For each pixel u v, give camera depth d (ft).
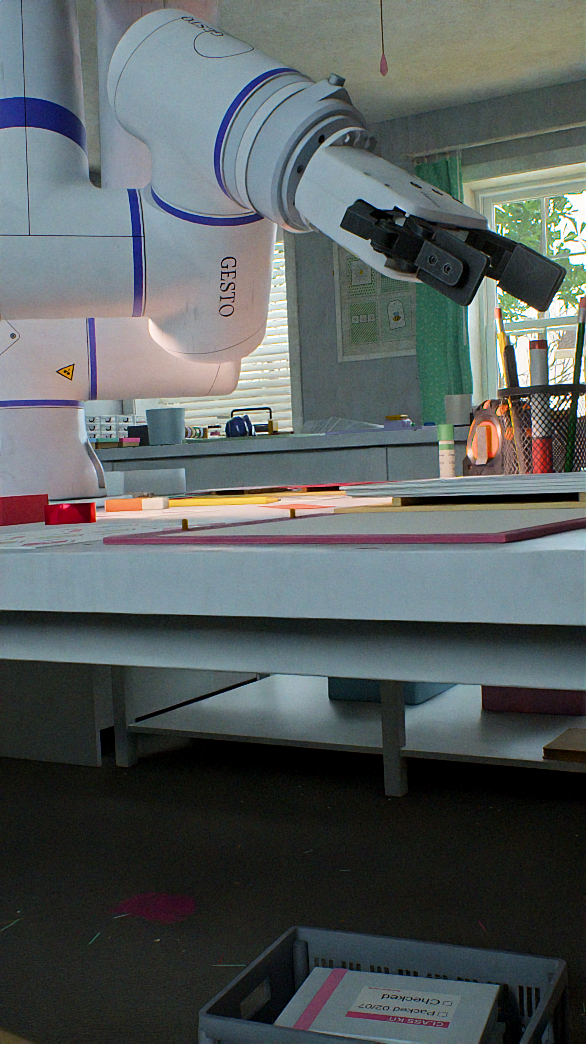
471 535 1.696
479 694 11.719
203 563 1.795
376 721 10.724
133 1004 6.123
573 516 2.031
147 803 9.830
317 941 5.570
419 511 2.530
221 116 2.653
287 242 19.214
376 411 18.674
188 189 2.848
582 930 6.794
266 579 1.740
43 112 3.002
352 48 15.012
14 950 6.898
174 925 7.161
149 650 2.138
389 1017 4.824
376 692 11.538
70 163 3.012
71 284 2.938
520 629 1.784
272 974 5.358
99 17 4.009
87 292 2.962
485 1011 4.838
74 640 2.225
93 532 2.523
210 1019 4.725
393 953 5.417
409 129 18.071
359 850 8.382
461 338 17.428
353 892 7.568
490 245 2.688
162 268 2.965
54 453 4.356
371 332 18.586
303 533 1.910
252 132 2.608
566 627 1.748
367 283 18.563
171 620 2.109
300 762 10.943
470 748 9.564
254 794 9.946
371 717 10.902
